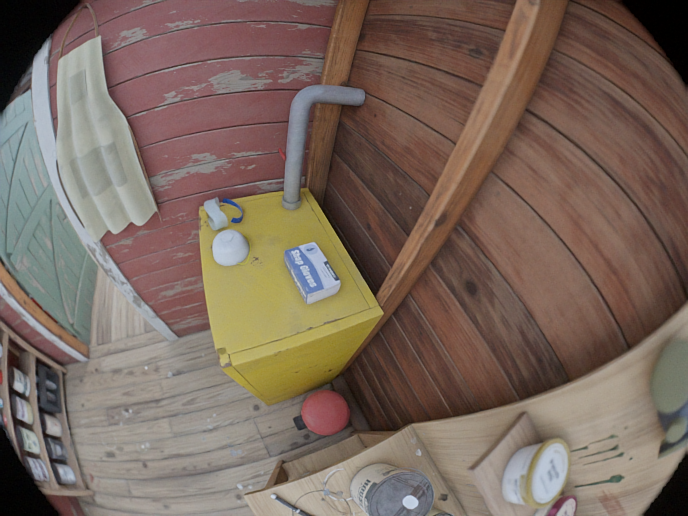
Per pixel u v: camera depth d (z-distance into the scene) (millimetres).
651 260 132
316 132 768
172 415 1059
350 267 728
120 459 662
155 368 1207
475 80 306
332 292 638
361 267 904
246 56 463
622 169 148
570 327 278
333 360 873
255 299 592
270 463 1068
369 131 635
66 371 784
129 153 463
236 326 534
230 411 1214
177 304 1155
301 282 592
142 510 467
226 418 1177
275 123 703
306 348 594
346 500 453
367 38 481
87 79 165
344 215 921
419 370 719
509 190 341
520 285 365
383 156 619
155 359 1244
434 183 492
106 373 1005
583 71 128
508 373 412
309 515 395
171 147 564
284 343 539
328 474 501
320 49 532
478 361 489
